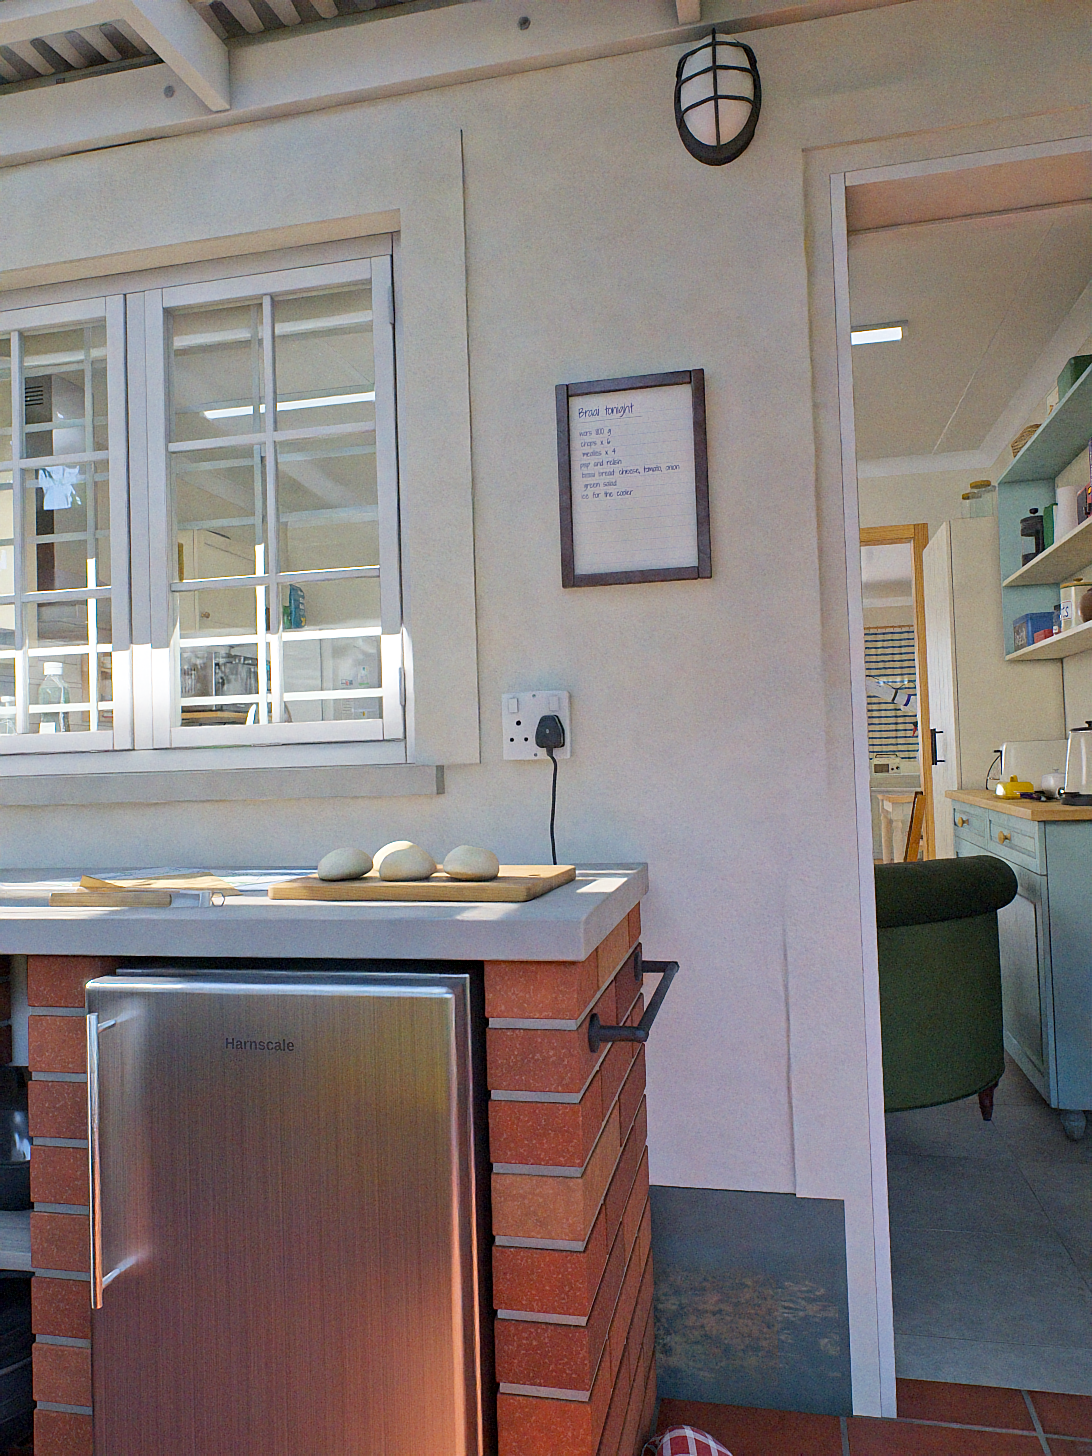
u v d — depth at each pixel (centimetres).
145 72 193.9
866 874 165.4
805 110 169.4
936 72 166.1
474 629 179.6
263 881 159.2
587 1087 122.7
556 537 178.1
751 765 169.8
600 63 178.5
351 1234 115.7
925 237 186.7
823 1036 165.0
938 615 444.3
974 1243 218.7
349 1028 116.3
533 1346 117.3
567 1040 117.3
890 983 256.2
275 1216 117.7
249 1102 118.8
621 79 177.6
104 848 196.0
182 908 132.5
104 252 197.9
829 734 167.2
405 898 132.2
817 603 167.0
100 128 195.8
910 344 379.9
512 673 179.2
